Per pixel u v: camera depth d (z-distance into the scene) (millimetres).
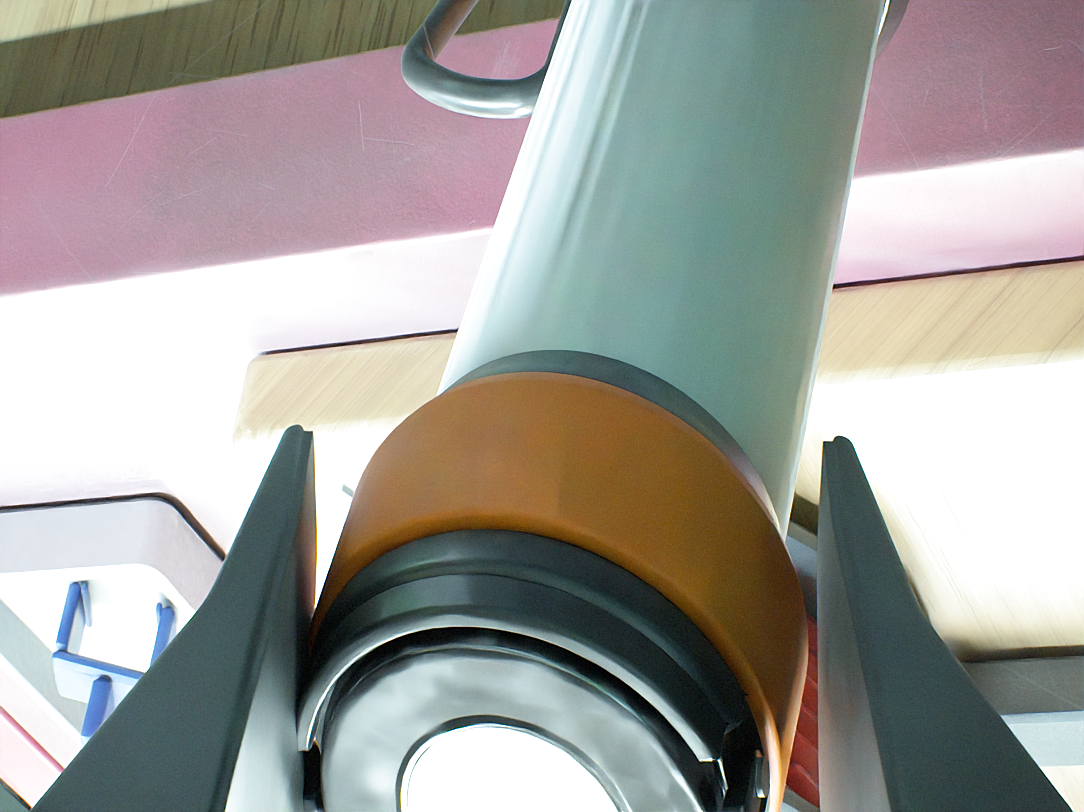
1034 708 473
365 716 270
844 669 265
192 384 507
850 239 431
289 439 282
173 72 519
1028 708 473
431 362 472
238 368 500
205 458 527
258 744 253
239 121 489
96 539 542
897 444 440
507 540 264
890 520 458
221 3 521
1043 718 472
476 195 455
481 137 460
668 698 260
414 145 467
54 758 652
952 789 239
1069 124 406
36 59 539
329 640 271
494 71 465
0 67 544
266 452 485
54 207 502
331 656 268
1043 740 477
